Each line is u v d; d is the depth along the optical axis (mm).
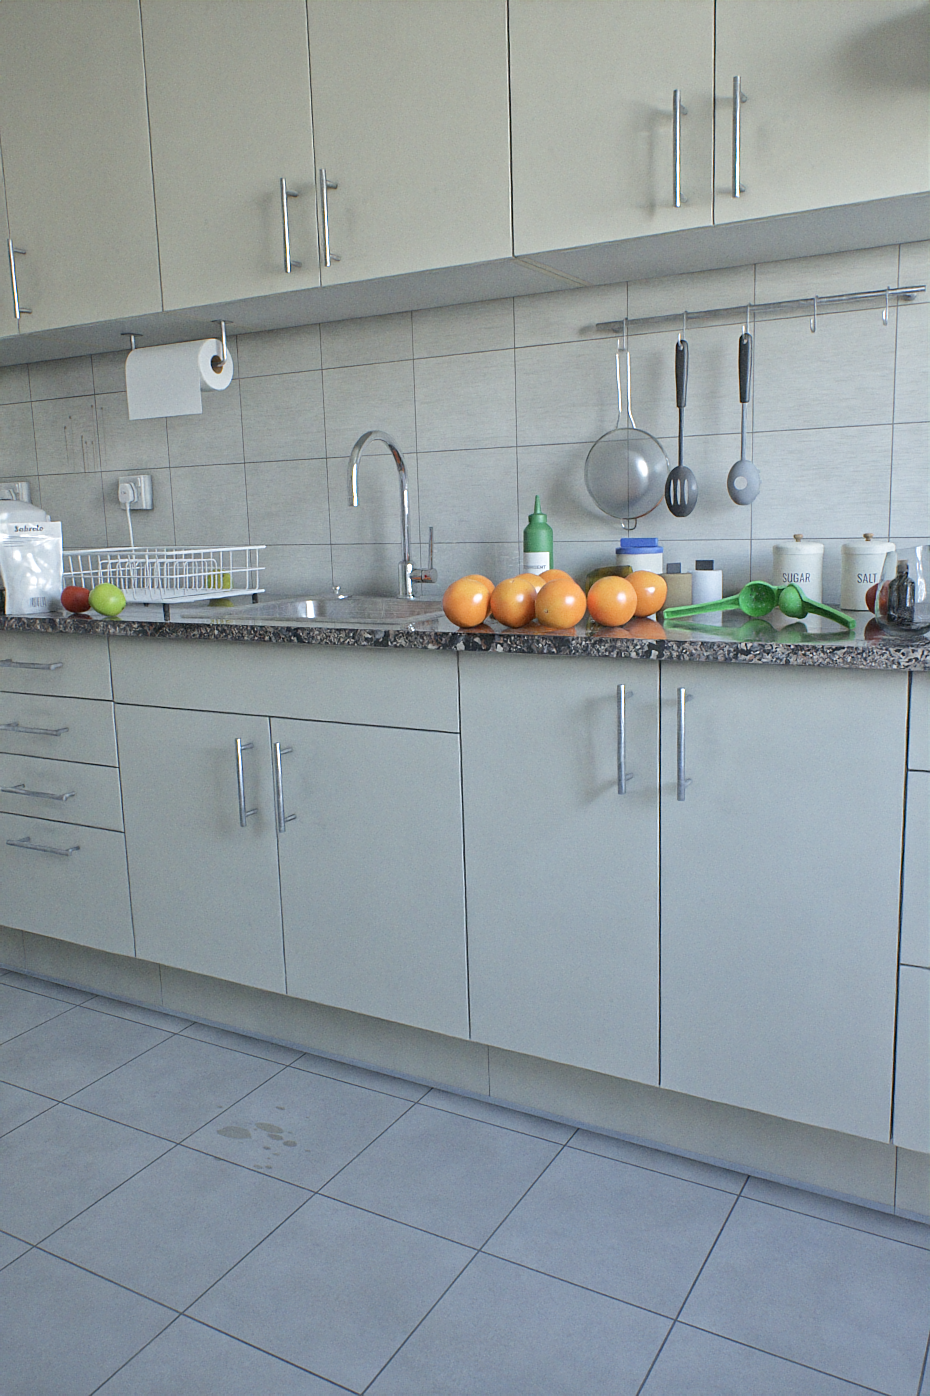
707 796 1623
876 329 1920
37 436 3015
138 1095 2058
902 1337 1411
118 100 2254
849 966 1559
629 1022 1752
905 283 1885
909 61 1538
